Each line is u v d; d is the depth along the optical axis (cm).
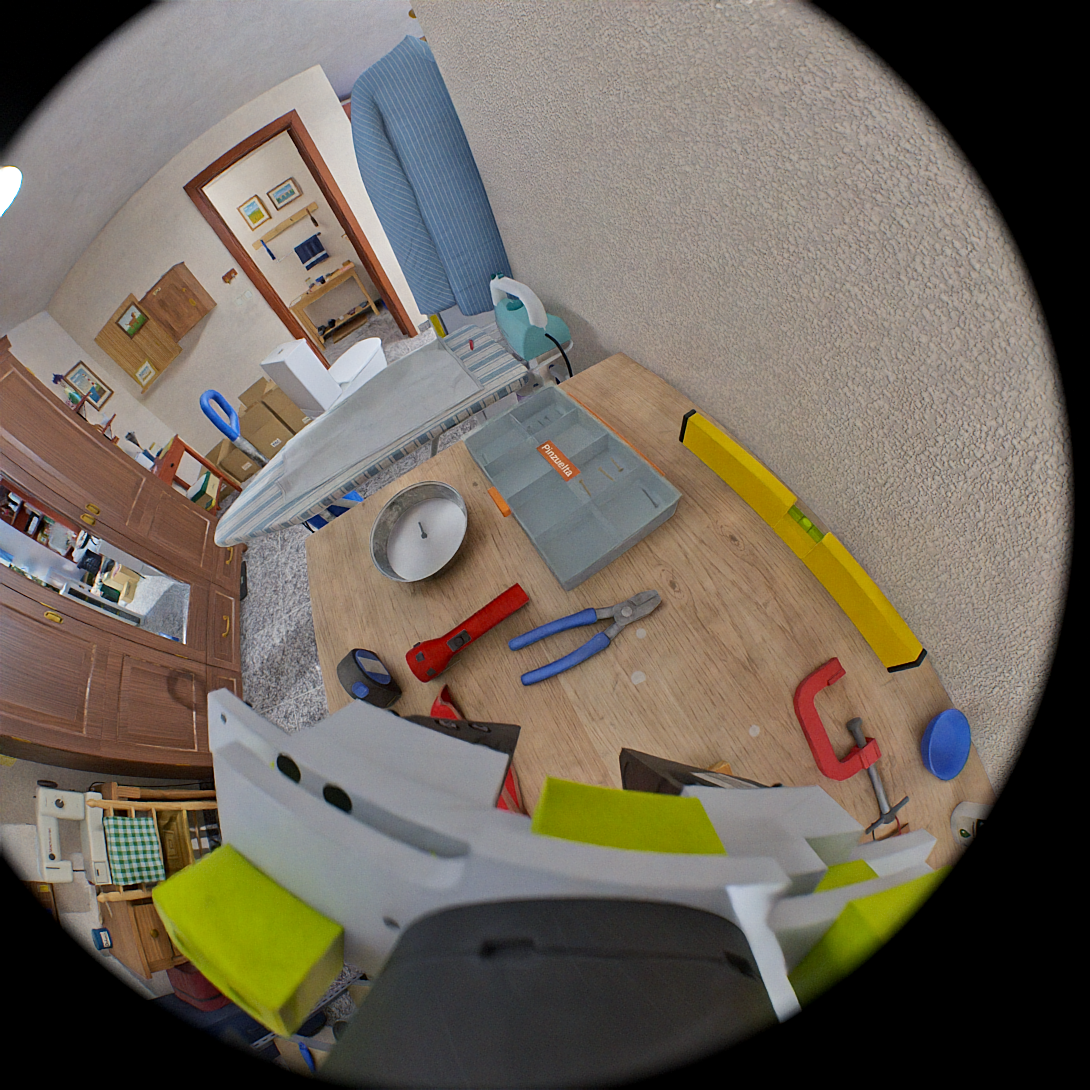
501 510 40.5
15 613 45.9
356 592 46.6
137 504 123.2
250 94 89.4
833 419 23.6
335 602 46.9
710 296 31.4
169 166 100.9
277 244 268.5
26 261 52.6
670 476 39.7
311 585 50.3
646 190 28.5
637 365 51.7
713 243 26.0
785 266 20.1
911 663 14.7
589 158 31.6
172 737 85.2
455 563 43.8
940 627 14.7
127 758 62.3
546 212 48.9
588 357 71.0
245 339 215.3
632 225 34.8
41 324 100.4
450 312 127.4
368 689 32.4
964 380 8.6
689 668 28.1
